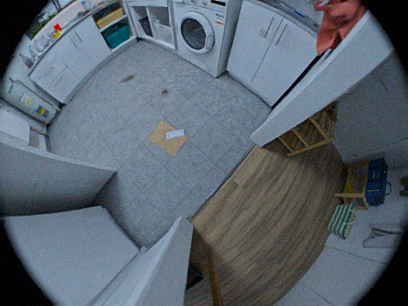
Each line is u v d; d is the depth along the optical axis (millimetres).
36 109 613
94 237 480
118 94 1149
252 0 389
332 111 605
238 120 1129
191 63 1280
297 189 1007
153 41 1334
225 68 1206
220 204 957
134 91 1161
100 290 208
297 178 1032
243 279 781
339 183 1038
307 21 430
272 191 996
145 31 1191
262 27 538
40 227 168
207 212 938
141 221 885
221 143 1070
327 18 156
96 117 1076
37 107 621
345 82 226
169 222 902
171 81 1202
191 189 974
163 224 894
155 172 988
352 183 901
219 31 700
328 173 1060
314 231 900
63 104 1105
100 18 660
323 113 605
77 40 606
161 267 283
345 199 851
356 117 666
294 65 614
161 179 978
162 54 1315
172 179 984
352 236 545
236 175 1016
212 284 488
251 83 1060
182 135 1066
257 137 1001
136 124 1075
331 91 304
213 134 1085
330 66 240
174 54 1317
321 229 902
